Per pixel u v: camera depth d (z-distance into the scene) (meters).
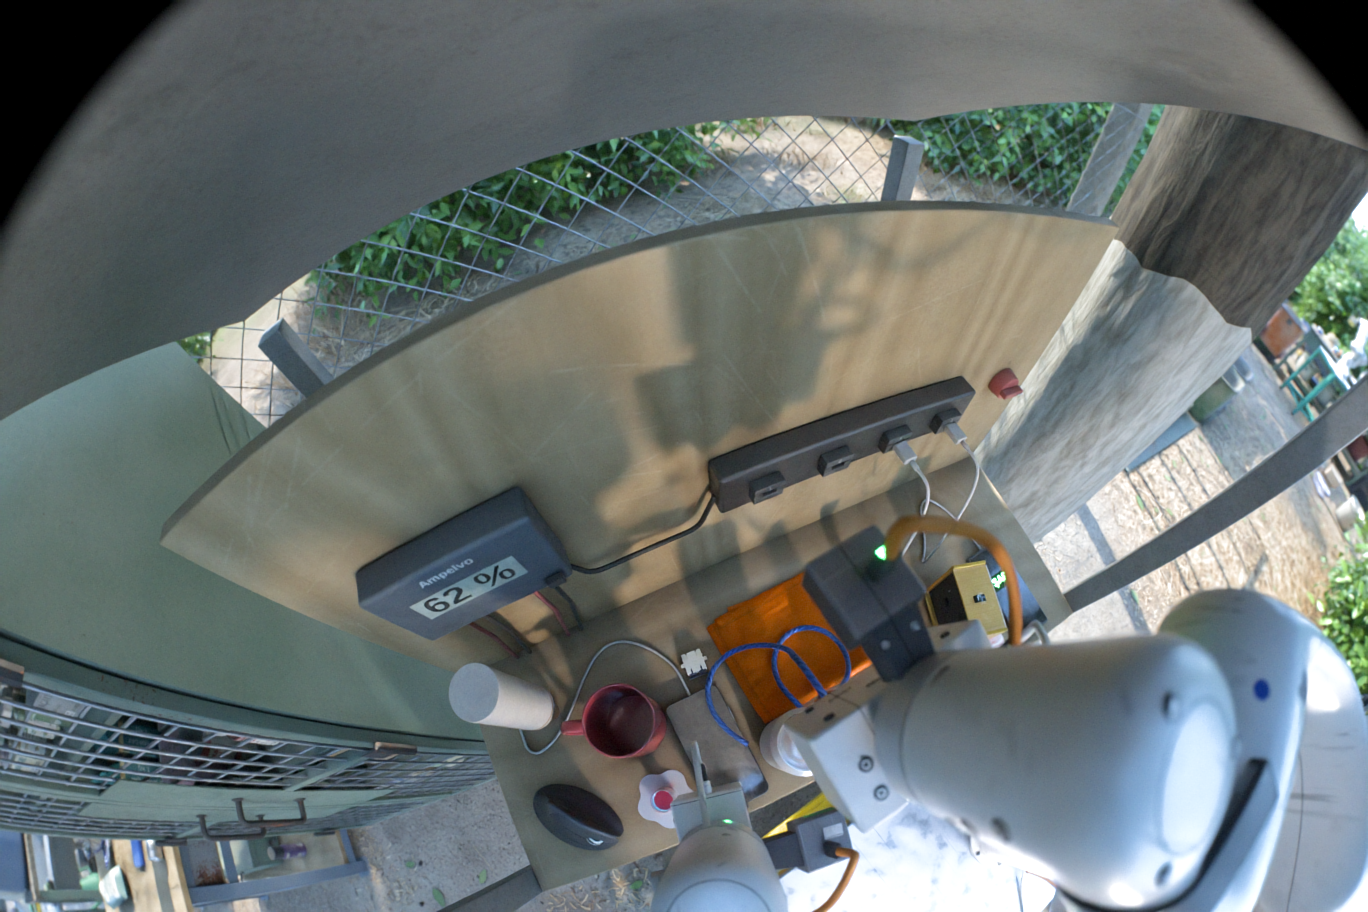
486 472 0.287
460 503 0.299
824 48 0.188
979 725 0.117
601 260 0.193
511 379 0.231
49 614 0.089
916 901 0.613
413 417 0.217
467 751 0.708
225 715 0.254
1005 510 0.645
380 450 0.222
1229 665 0.087
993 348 0.403
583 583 0.502
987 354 0.410
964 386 0.425
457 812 1.181
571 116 0.258
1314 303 1.864
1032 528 0.952
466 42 0.097
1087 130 1.765
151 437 0.208
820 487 0.548
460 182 0.322
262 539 0.214
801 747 0.242
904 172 0.471
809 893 0.631
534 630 0.552
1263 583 1.318
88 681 0.117
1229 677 0.086
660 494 0.414
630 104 0.268
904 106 0.348
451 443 0.249
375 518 0.264
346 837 1.086
